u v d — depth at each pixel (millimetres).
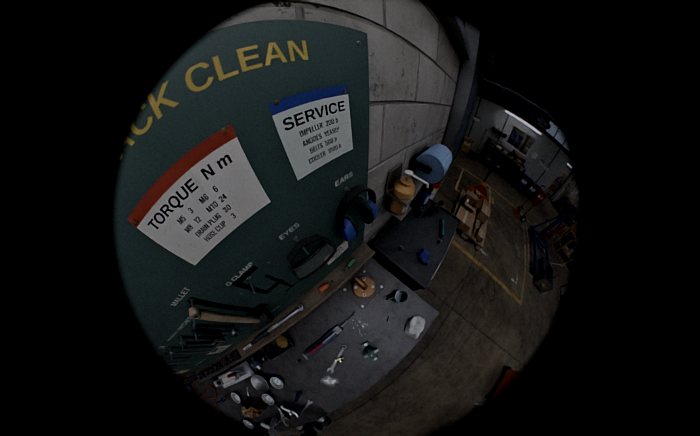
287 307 585
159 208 70
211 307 208
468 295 1254
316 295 630
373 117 293
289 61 91
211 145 100
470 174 2839
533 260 1109
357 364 490
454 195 2369
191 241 129
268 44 57
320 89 151
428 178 644
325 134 220
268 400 269
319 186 295
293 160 211
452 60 292
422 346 1011
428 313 625
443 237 855
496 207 2083
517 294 936
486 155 3017
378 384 783
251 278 287
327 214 380
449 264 1586
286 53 80
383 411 501
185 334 137
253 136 138
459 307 1195
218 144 107
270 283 363
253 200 196
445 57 252
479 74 970
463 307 1177
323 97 165
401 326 608
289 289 480
